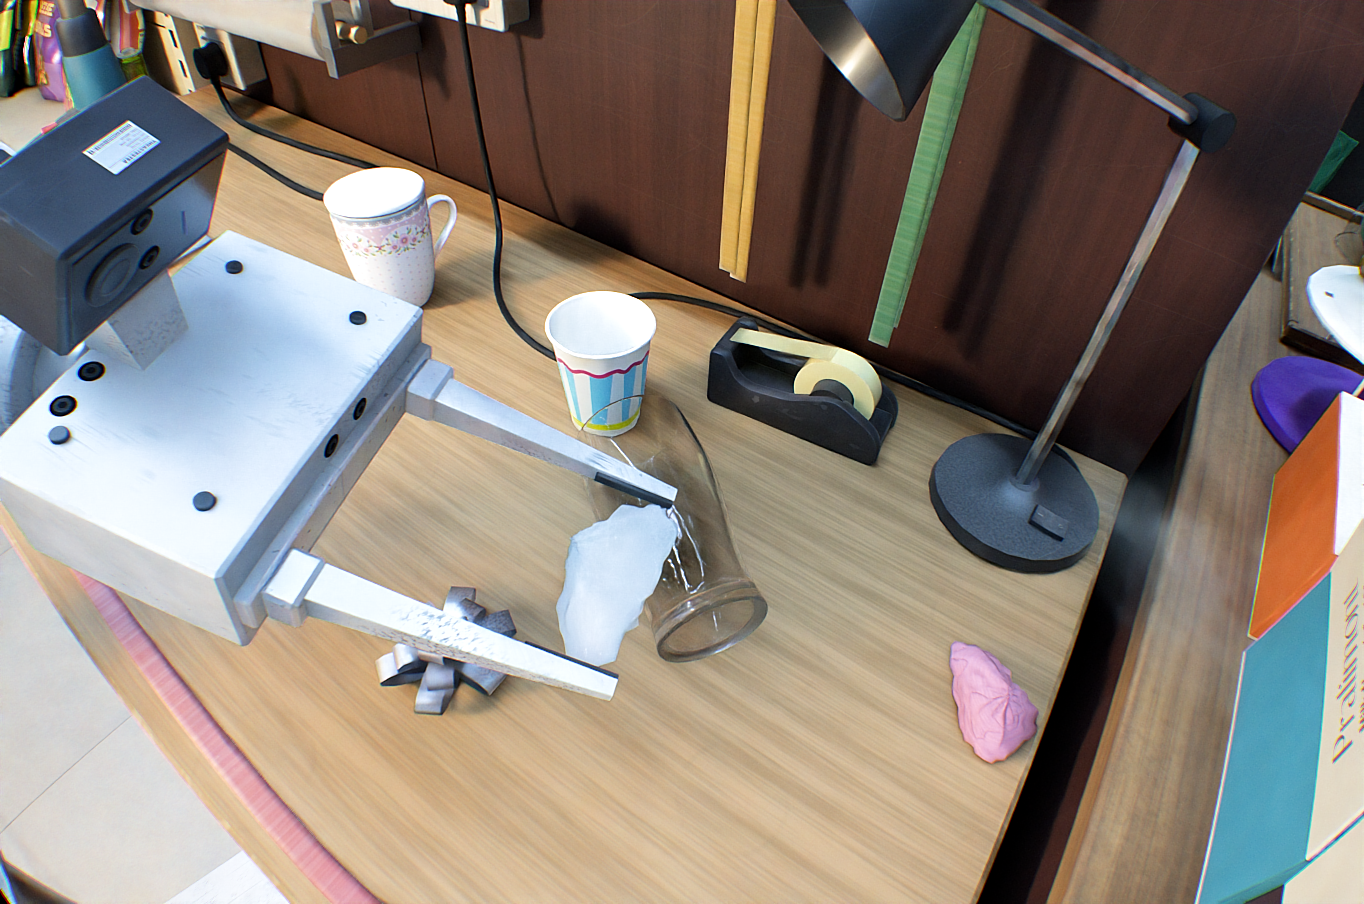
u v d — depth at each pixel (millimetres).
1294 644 350
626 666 440
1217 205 440
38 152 158
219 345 230
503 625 436
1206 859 323
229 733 390
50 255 152
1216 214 443
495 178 835
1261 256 440
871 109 540
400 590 467
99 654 413
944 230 562
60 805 1050
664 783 392
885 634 465
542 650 229
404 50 753
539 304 696
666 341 667
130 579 206
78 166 164
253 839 351
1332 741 267
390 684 414
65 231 156
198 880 1001
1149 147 445
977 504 523
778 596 481
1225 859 305
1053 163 487
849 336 674
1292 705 321
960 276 577
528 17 667
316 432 224
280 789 371
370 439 254
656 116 656
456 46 747
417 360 275
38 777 1075
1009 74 470
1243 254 447
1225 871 299
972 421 614
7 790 1044
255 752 384
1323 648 318
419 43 764
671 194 699
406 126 875
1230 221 441
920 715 427
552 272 736
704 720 419
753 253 683
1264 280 728
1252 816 303
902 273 509
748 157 558
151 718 390
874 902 353
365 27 702
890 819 384
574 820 375
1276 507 479
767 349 613
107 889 972
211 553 190
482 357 636
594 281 729
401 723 405
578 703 421
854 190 587
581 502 528
